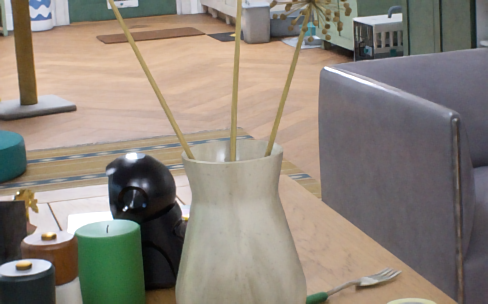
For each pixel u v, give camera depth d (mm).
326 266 1567
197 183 1236
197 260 1241
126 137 6029
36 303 1099
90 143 5948
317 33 8269
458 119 2536
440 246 2617
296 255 1268
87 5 10312
